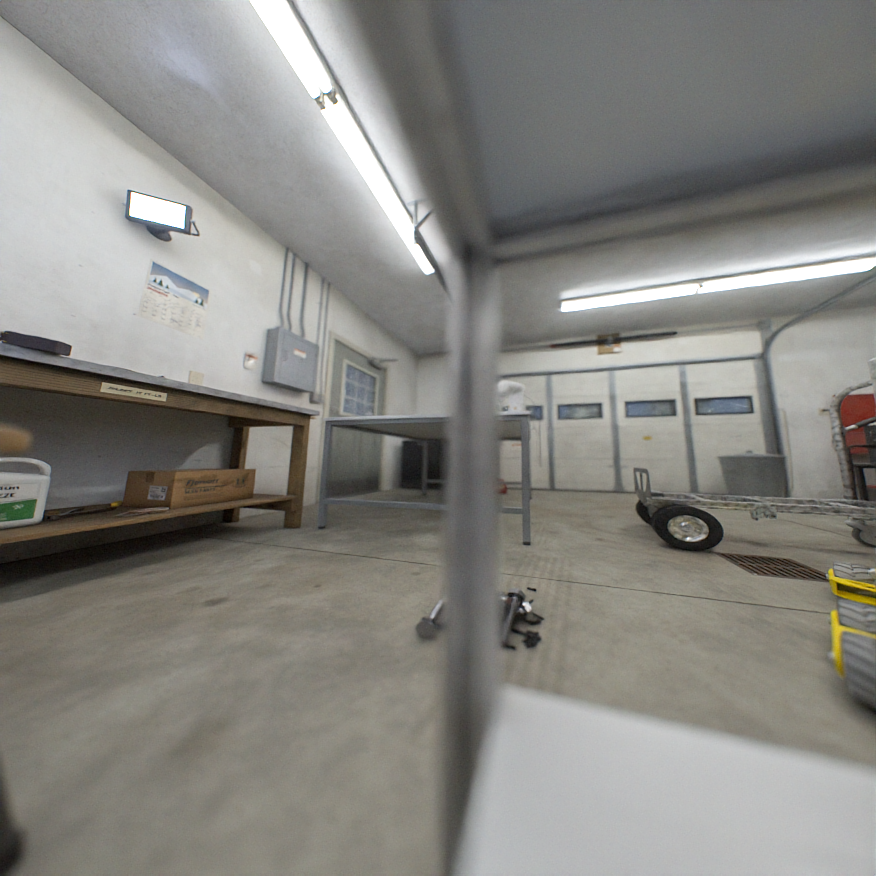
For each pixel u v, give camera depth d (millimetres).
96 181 1279
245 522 1710
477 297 285
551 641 610
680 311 3131
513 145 223
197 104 1323
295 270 2305
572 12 157
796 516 2010
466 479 273
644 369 3488
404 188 1727
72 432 1194
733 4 154
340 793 331
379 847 285
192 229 1628
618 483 3398
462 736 242
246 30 1093
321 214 1915
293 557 1114
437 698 463
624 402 3498
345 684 490
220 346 1752
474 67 179
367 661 546
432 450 3530
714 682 500
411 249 2126
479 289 286
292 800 323
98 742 388
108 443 1292
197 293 1641
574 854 155
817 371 3048
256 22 1072
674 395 3357
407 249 2230
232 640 606
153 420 1442
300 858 277
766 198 231
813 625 676
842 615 571
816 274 2386
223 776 347
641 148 225
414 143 192
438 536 1429
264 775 349
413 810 315
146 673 512
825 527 1681
